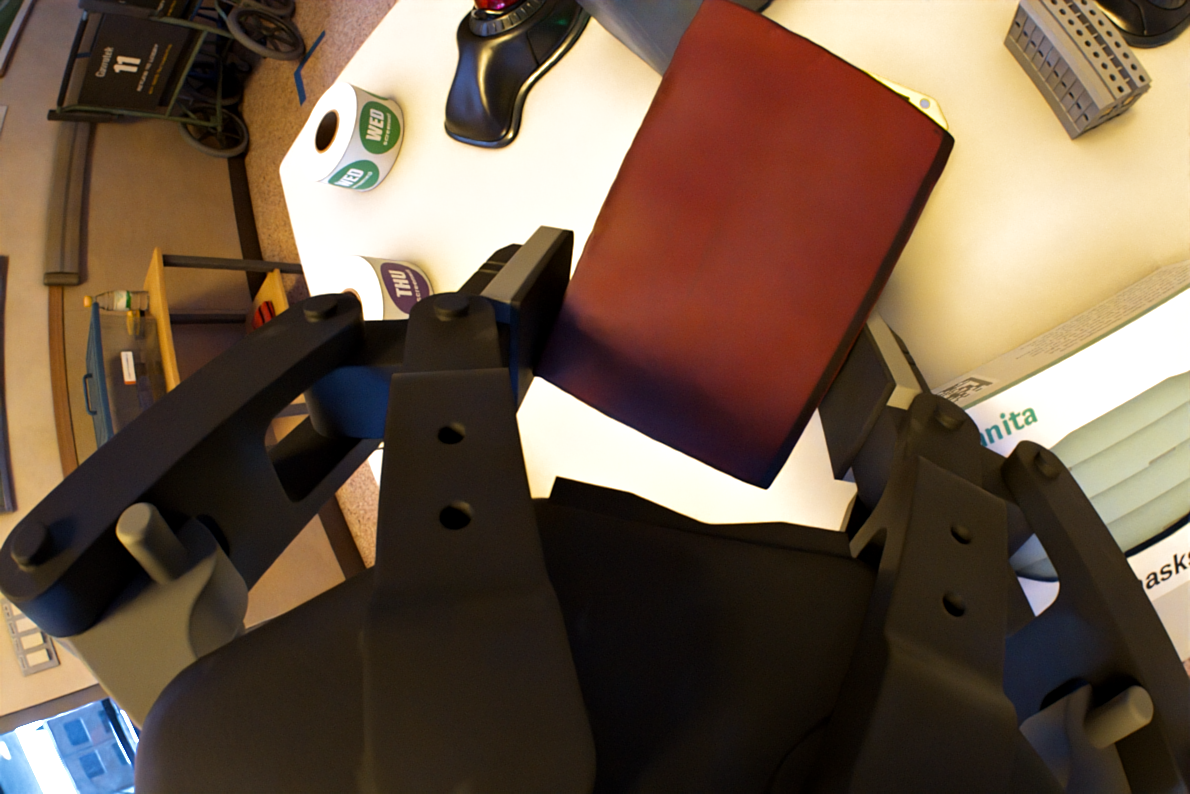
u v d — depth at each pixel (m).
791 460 0.253
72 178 1.147
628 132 0.278
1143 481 0.115
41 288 1.001
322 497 0.066
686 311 0.084
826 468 0.244
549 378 0.090
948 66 0.190
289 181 0.461
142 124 1.518
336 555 1.595
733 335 0.085
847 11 0.210
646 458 0.292
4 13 0.832
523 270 0.083
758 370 0.087
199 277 1.586
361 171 0.358
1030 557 0.137
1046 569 0.134
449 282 0.352
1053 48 0.138
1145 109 0.140
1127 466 0.118
